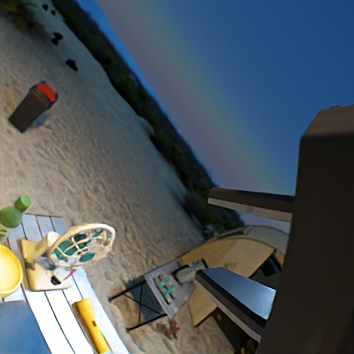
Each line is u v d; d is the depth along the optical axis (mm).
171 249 3555
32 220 558
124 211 2925
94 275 1573
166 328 1754
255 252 3020
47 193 1691
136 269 2197
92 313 482
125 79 15027
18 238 470
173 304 1469
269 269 5069
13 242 446
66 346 371
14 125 1719
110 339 500
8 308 302
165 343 1649
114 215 2588
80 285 564
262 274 5209
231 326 3352
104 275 1681
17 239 465
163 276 1615
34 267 414
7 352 230
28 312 338
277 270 4904
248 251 3049
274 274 4963
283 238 3569
